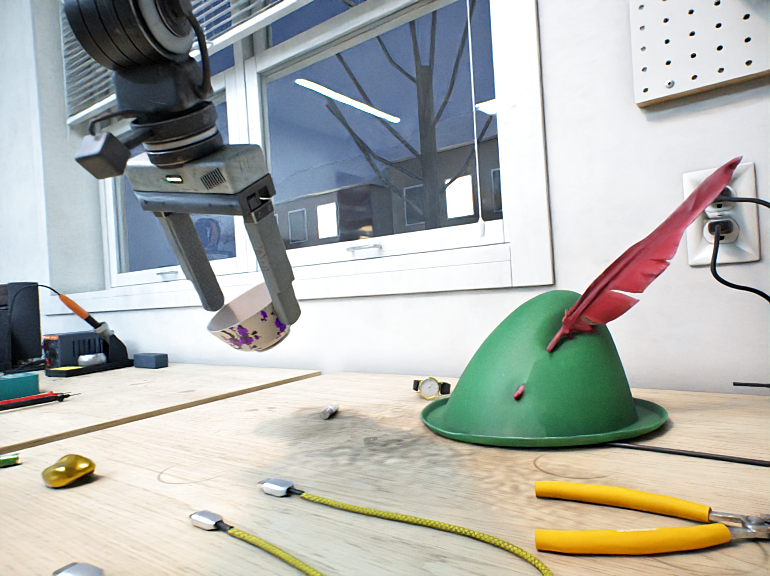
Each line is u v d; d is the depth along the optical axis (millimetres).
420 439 497
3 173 1925
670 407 561
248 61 1361
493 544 287
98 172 373
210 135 435
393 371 906
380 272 907
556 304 531
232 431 575
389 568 271
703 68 604
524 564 267
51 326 1727
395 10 1093
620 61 677
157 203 475
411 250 1076
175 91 400
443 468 414
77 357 1285
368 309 936
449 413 536
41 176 1716
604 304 506
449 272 825
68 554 313
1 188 1941
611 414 475
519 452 441
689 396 606
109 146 366
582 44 704
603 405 475
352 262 1170
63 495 413
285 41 1278
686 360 642
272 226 464
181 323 1287
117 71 410
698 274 632
